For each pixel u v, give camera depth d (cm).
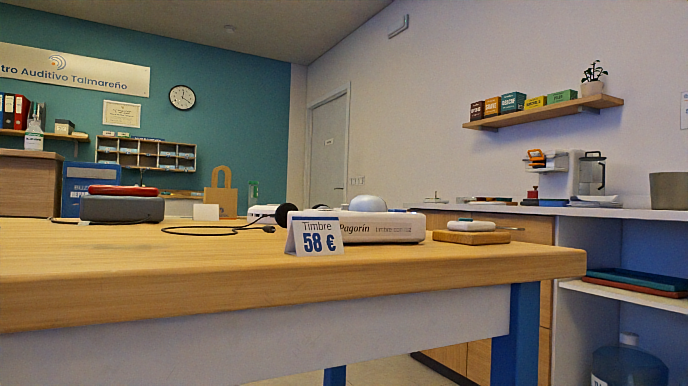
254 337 35.5
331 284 33.5
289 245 37.8
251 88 470.7
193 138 440.2
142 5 358.0
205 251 36.9
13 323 23.5
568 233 150.9
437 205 200.5
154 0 348.0
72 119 387.3
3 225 56.7
